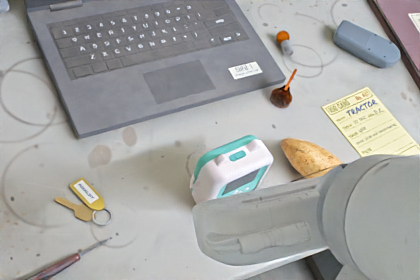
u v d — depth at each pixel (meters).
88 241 0.667
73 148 0.733
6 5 0.831
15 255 0.639
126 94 0.777
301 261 1.535
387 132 0.864
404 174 0.268
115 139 0.754
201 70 0.830
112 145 0.748
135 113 0.762
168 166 0.748
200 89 0.809
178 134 0.781
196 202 0.722
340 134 0.844
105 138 0.752
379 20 1.010
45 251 0.649
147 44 0.836
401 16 1.004
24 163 0.706
